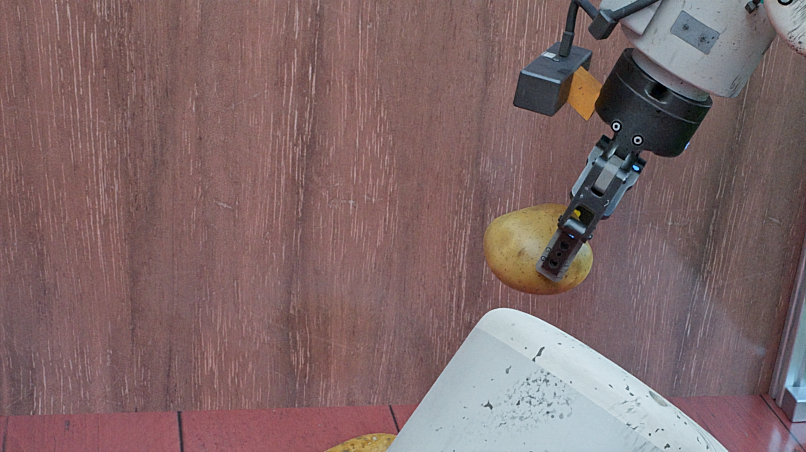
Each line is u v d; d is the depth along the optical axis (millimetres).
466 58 1225
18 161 1162
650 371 1443
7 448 1224
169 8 1135
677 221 1364
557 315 1379
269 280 1276
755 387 1491
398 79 1217
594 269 1365
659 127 964
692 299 1414
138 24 1135
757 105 1326
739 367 1472
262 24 1162
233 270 1262
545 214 1035
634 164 1021
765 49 951
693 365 1455
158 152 1190
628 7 916
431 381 1377
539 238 1019
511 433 373
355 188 1256
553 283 1026
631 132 967
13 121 1145
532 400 374
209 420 1308
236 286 1270
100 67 1143
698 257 1391
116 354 1271
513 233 1021
